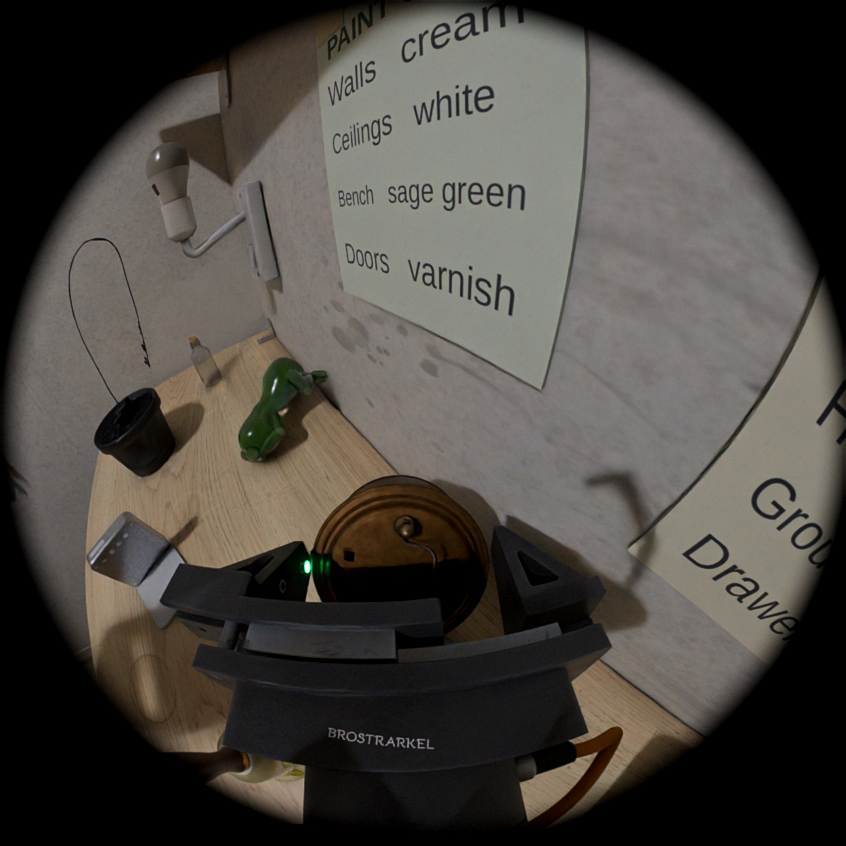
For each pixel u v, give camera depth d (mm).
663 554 90
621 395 87
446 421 189
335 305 242
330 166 138
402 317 171
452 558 117
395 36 53
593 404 98
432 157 88
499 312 109
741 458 54
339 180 139
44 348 252
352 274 185
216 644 173
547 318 93
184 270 432
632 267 64
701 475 71
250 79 146
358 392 301
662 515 89
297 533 264
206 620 62
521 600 86
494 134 66
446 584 115
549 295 88
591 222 66
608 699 137
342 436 359
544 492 144
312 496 296
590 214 65
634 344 75
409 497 121
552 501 142
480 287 110
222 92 221
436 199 100
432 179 95
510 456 153
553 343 98
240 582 67
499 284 102
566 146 54
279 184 216
